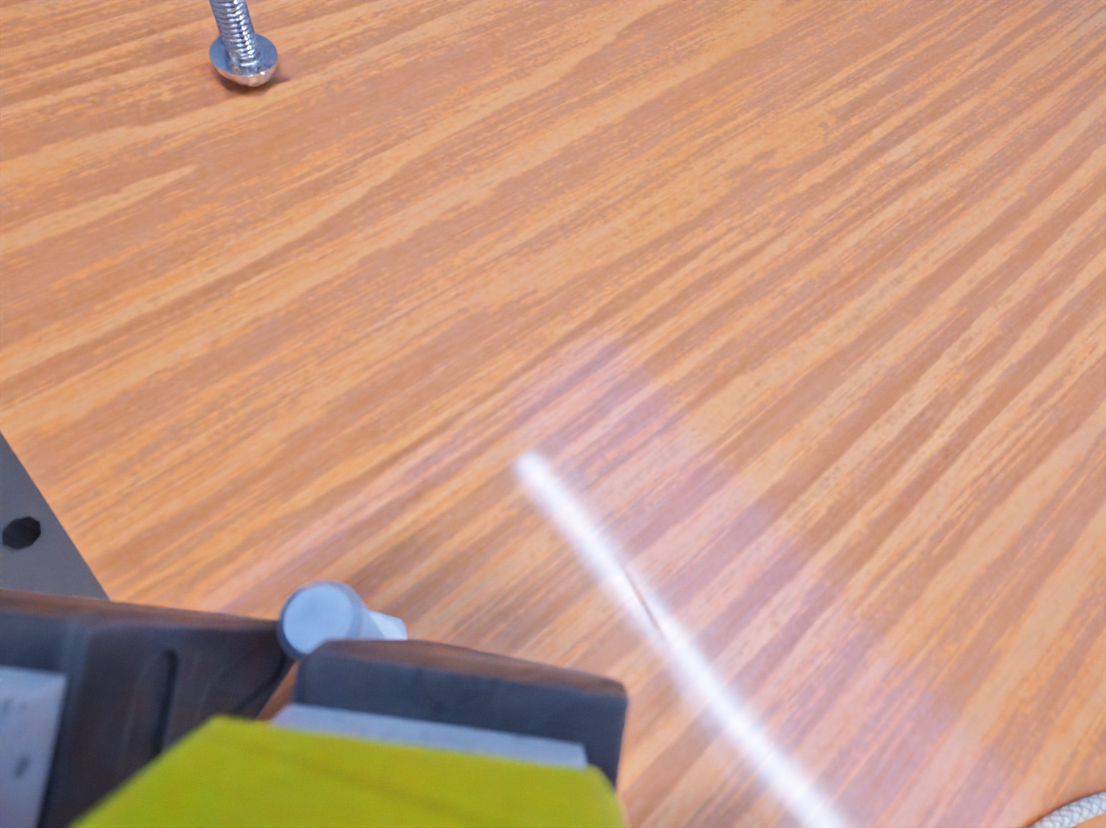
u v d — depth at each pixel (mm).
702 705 132
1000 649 146
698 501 149
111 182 158
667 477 150
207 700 77
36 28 173
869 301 180
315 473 138
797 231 187
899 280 185
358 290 157
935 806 131
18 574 123
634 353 162
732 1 223
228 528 131
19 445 131
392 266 161
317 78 181
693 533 146
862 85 216
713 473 152
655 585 140
